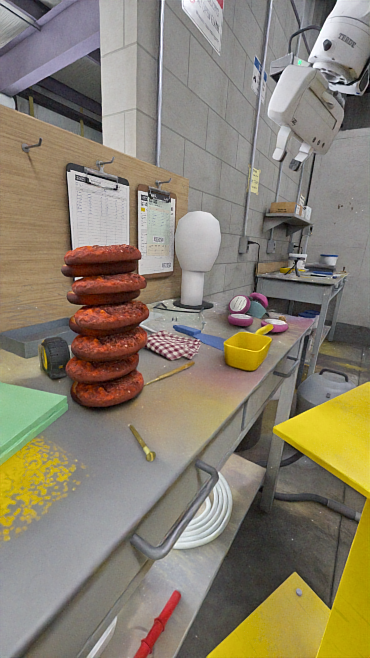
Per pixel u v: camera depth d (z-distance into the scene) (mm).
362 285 3509
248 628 877
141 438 357
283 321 872
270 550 1120
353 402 565
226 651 825
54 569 218
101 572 278
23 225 676
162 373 549
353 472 385
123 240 932
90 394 400
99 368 389
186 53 1256
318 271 3163
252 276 2557
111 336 387
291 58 495
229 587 991
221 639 860
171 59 1188
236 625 893
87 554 229
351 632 532
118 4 1035
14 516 256
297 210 2430
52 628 235
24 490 282
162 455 340
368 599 497
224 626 889
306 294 2374
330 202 3503
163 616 725
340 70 450
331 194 3479
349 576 522
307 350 2275
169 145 1286
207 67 1400
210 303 1188
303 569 1061
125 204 908
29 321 737
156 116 1184
